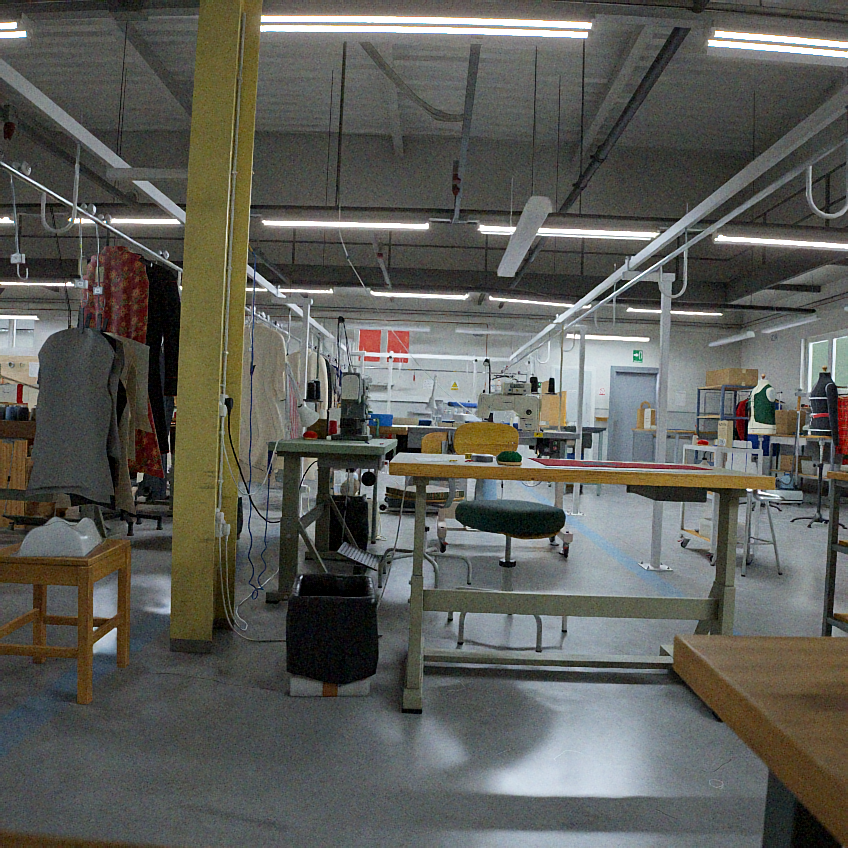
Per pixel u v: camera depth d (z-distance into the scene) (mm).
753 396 7619
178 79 10972
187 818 1400
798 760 331
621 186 13016
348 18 3193
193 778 1562
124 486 2864
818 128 2075
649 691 2212
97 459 2710
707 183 12998
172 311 3136
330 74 10668
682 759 1746
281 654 2437
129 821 1372
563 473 1977
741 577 4001
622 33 9126
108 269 3037
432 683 2228
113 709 1902
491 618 3005
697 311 10302
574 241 13032
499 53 9765
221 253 2394
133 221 6708
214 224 2394
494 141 13038
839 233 6571
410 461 2056
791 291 10801
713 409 13021
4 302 13087
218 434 2641
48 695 1962
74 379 2737
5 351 13161
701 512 7139
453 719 1959
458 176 5343
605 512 6871
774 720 362
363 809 1474
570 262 13035
